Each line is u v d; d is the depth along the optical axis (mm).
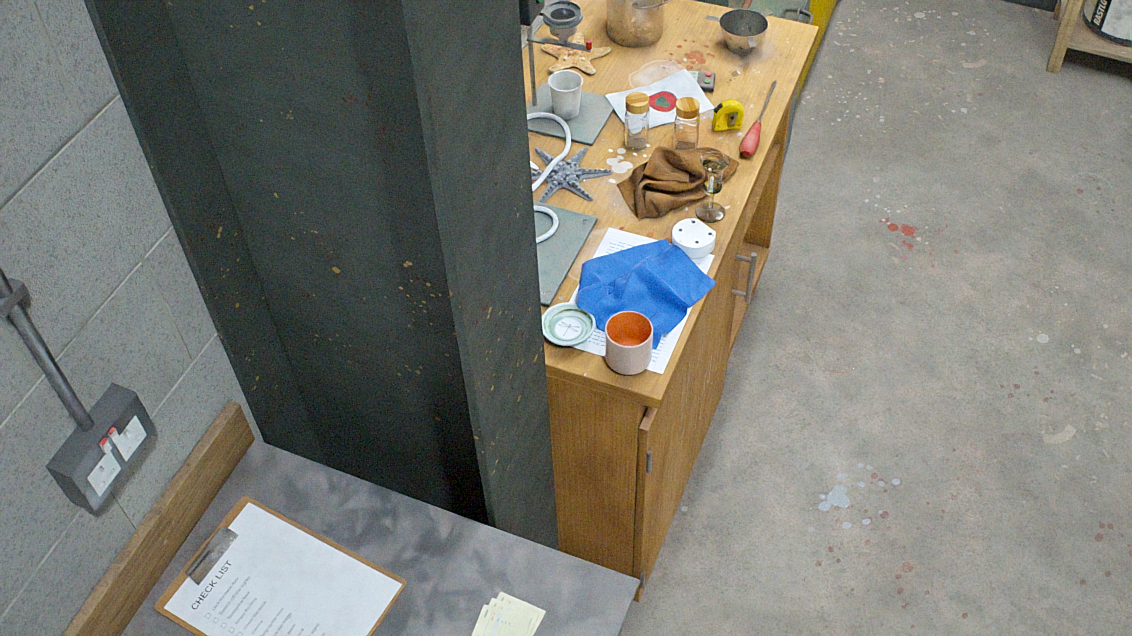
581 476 2045
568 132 2197
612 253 1983
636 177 2070
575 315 1876
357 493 1669
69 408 1303
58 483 1339
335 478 1690
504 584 1555
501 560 1581
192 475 1596
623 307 1886
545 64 2388
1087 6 3680
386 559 1590
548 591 1544
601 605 1525
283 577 1572
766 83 2307
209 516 1652
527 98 2308
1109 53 3601
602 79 2341
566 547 2289
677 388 2017
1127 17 3541
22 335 1197
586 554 2275
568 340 1841
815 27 2442
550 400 1897
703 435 2588
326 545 1605
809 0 2997
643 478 1964
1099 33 3651
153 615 1541
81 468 1315
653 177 2063
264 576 1574
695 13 2498
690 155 2092
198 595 1556
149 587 1561
